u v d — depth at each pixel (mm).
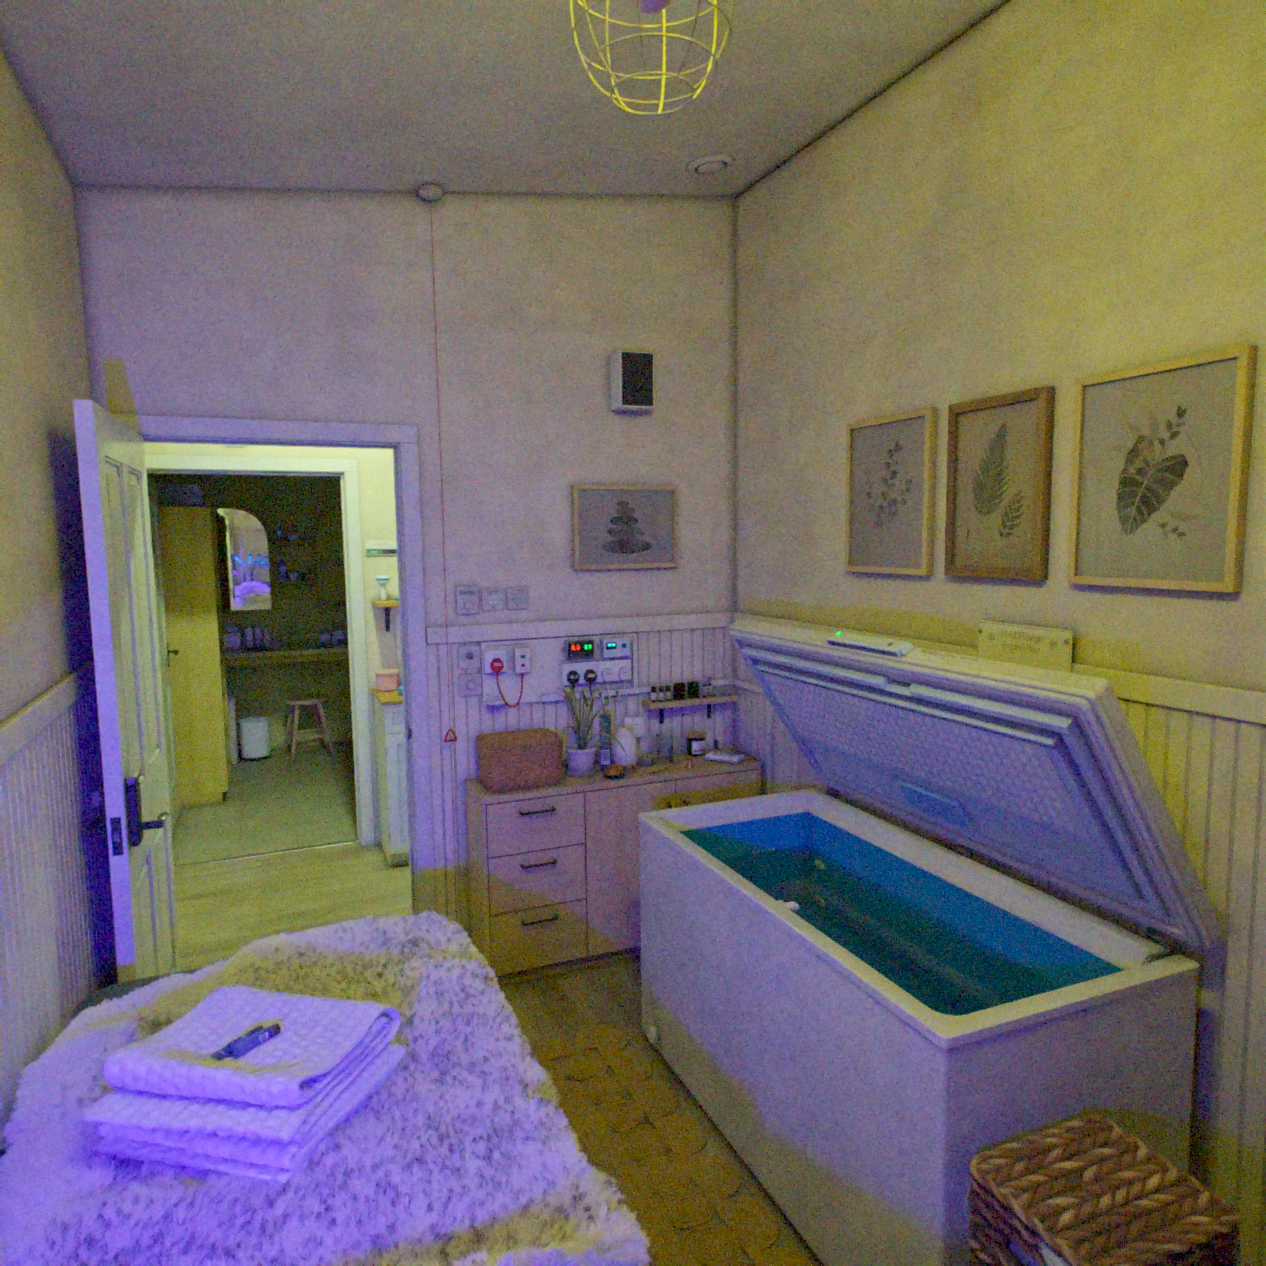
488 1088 1482
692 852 2580
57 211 2539
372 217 3167
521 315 3407
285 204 3055
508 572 3482
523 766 3314
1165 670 2051
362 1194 1239
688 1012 2661
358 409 3208
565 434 3520
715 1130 2542
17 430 1951
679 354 3679
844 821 2957
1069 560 2240
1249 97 1825
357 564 4744
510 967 3328
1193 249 1943
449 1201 1210
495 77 2434
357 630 4777
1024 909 2265
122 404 2923
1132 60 2054
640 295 3588
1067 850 2082
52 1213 1236
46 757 1997
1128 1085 1845
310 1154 1321
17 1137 1414
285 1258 1123
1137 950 1982
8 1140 1435
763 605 3672
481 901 3306
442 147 2850
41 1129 1411
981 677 1954
